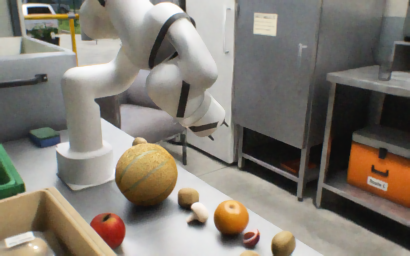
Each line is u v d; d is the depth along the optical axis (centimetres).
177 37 60.8
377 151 219.6
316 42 217.5
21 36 183.2
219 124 70.2
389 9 252.2
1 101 115.7
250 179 286.7
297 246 71.8
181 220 79.5
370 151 223.0
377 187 224.2
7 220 67.8
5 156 87.8
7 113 117.7
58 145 97.7
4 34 181.1
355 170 233.3
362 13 238.1
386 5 253.2
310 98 228.7
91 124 90.3
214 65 62.1
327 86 236.3
